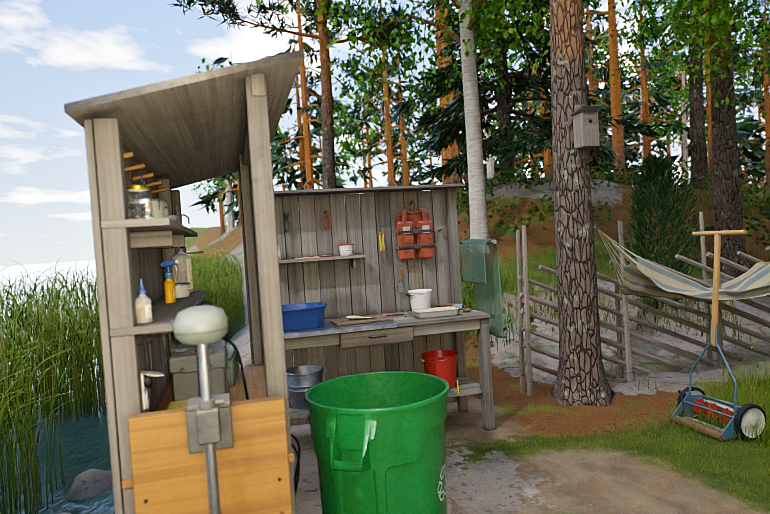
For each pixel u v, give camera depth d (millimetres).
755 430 3549
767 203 11114
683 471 3272
